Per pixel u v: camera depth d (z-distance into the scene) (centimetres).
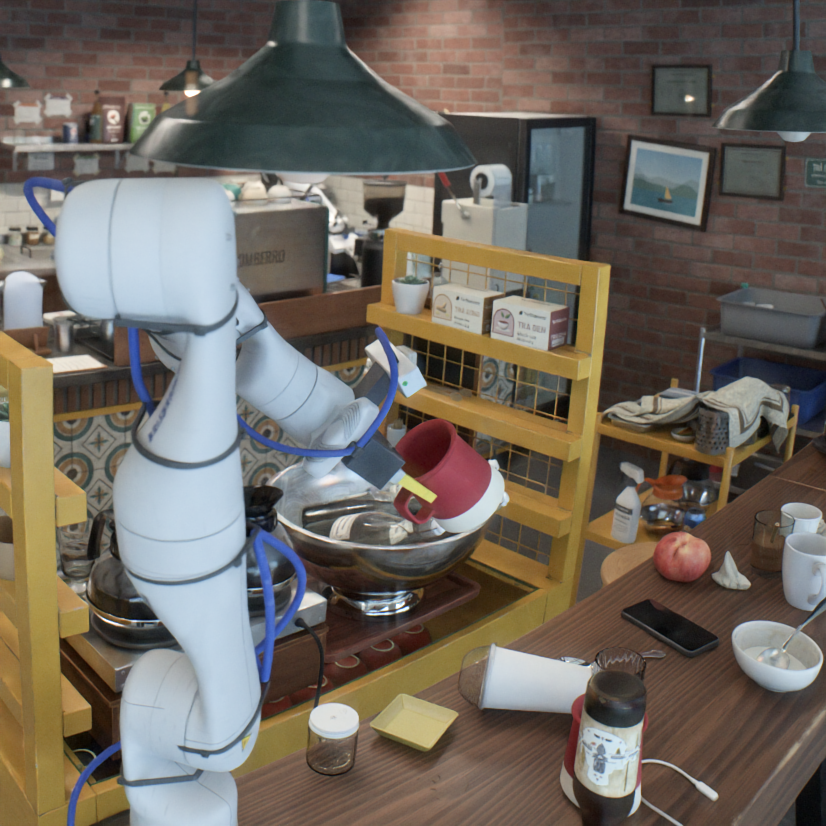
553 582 158.8
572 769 85.4
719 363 395.5
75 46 549.1
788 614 117.8
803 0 374.2
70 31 547.1
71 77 547.5
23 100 530.2
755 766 89.2
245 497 135.9
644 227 438.0
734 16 403.4
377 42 604.3
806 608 118.0
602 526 258.2
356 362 363.1
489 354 174.8
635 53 448.6
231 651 61.3
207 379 57.0
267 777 91.0
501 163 440.4
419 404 188.8
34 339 307.4
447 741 96.8
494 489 93.5
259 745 117.0
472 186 424.8
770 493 160.3
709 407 236.3
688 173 417.5
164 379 314.9
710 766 89.4
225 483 59.3
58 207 541.0
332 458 84.4
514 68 512.8
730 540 143.2
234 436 60.4
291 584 135.9
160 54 581.3
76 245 55.9
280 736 119.2
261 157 59.7
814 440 180.5
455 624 173.2
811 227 364.5
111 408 301.7
